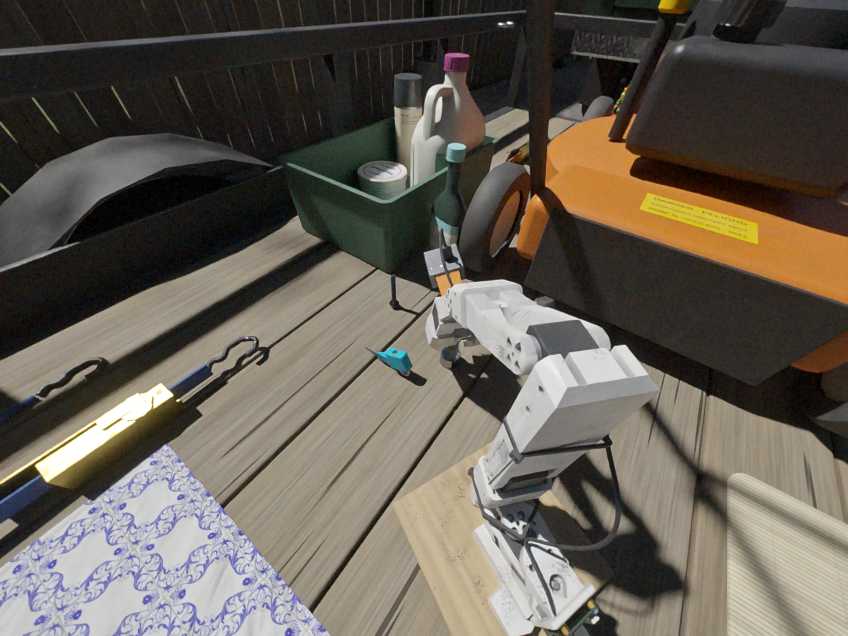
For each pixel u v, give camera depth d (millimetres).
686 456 385
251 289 557
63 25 1266
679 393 444
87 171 550
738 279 340
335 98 701
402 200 511
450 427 399
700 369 474
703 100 384
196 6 1548
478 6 3192
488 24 1000
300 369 449
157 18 1461
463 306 253
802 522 337
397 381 441
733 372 400
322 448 376
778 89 347
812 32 356
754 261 341
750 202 430
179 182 666
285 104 2105
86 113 1420
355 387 433
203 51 476
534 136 346
